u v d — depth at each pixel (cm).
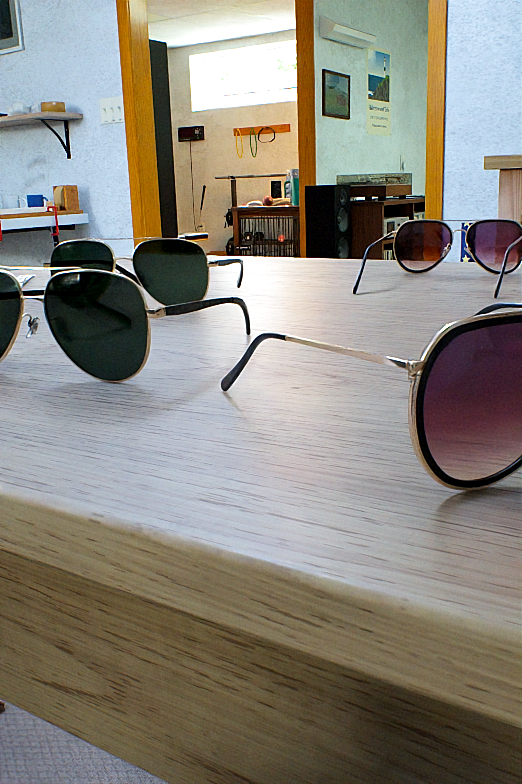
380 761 24.0
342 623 18.4
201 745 28.5
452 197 277.9
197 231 880.4
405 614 17.3
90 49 352.3
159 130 370.7
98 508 23.0
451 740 22.3
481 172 270.2
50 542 23.9
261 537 20.7
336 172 518.9
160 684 28.9
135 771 115.4
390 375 37.5
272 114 792.5
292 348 44.5
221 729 27.6
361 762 24.4
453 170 275.4
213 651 26.9
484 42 259.2
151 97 353.1
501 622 16.4
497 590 17.6
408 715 22.9
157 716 29.5
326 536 20.7
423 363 21.4
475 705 16.9
